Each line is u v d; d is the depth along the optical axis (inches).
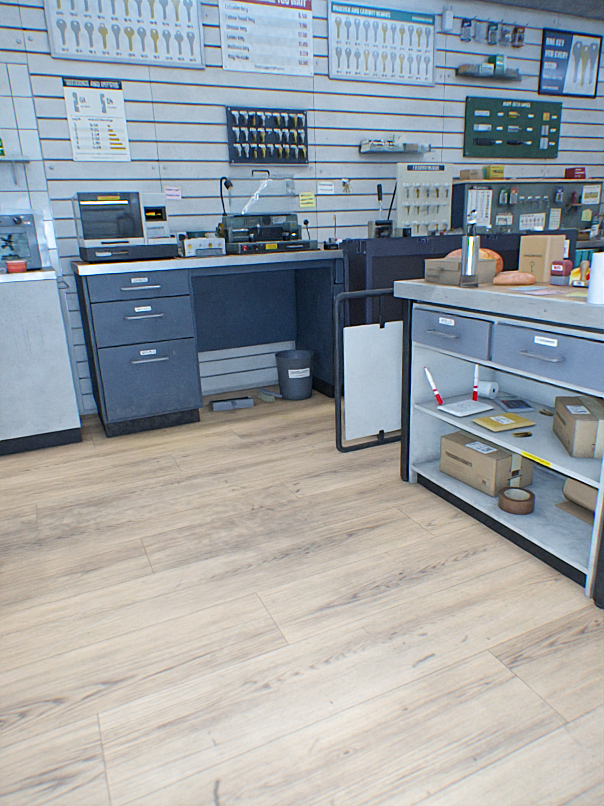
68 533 80.21
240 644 57.38
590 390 57.72
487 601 62.32
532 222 165.78
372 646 56.38
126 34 116.59
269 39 128.73
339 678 52.56
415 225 147.27
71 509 87.22
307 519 81.36
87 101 116.90
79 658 56.38
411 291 80.32
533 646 55.51
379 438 91.56
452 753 44.70
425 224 147.93
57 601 65.33
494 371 92.30
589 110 173.56
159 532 79.48
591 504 71.40
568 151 174.77
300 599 63.94
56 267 122.67
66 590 67.30
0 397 104.64
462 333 72.96
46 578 69.83
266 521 81.27
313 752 45.27
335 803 41.20
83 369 130.55
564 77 165.97
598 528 59.45
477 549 72.24
